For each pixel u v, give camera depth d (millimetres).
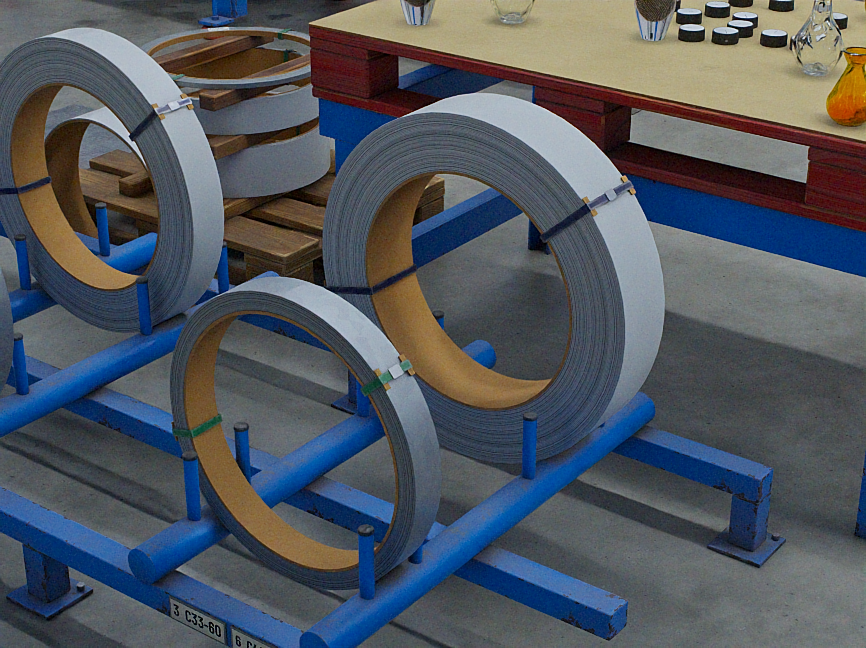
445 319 3639
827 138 2613
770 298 3741
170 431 2877
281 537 2506
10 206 3266
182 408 2492
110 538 2847
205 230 2981
